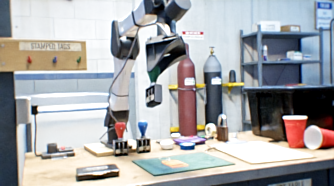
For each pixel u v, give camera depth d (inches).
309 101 50.88
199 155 44.11
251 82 180.43
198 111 169.27
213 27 171.55
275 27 166.83
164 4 37.36
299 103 50.73
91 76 149.68
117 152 45.81
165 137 162.98
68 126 124.97
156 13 39.29
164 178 34.43
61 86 145.23
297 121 47.33
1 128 45.20
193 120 156.56
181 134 157.49
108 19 152.07
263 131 57.64
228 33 174.80
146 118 159.29
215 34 172.05
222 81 174.02
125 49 46.08
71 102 140.92
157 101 33.75
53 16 143.70
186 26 166.06
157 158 43.08
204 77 163.25
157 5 38.31
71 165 41.78
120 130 45.74
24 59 45.45
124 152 46.10
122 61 46.56
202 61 169.60
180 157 43.23
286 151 45.08
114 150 45.72
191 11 166.90
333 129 53.27
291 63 174.52
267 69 183.99
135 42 47.21
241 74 175.58
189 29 166.67
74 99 141.53
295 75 190.86
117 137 49.99
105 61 151.82
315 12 194.38
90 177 34.82
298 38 186.44
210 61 161.39
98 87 150.87
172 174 35.85
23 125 120.18
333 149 46.56
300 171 39.87
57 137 123.25
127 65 47.21
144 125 47.16
